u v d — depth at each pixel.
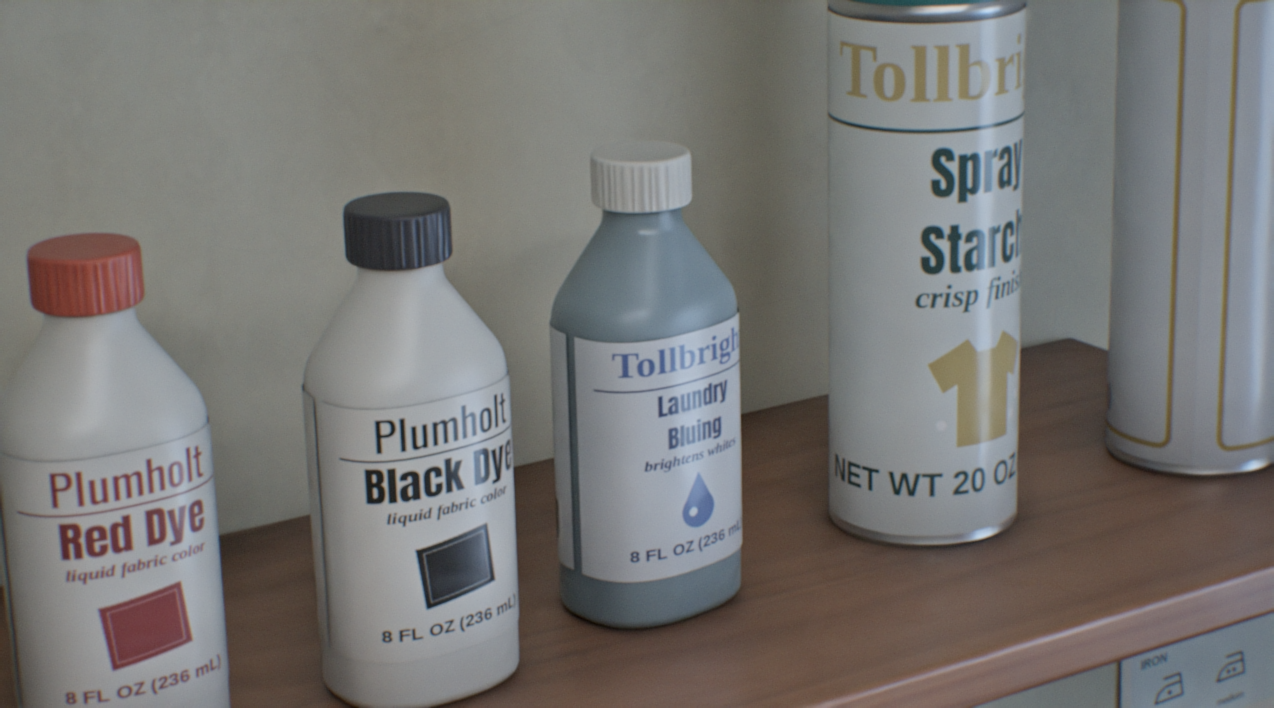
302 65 0.933
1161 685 1.239
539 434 1.024
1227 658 1.259
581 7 0.987
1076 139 1.132
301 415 0.967
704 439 0.855
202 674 0.780
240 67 0.921
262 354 0.952
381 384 0.777
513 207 0.993
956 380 0.906
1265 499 0.960
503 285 0.999
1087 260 1.152
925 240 0.891
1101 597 0.880
